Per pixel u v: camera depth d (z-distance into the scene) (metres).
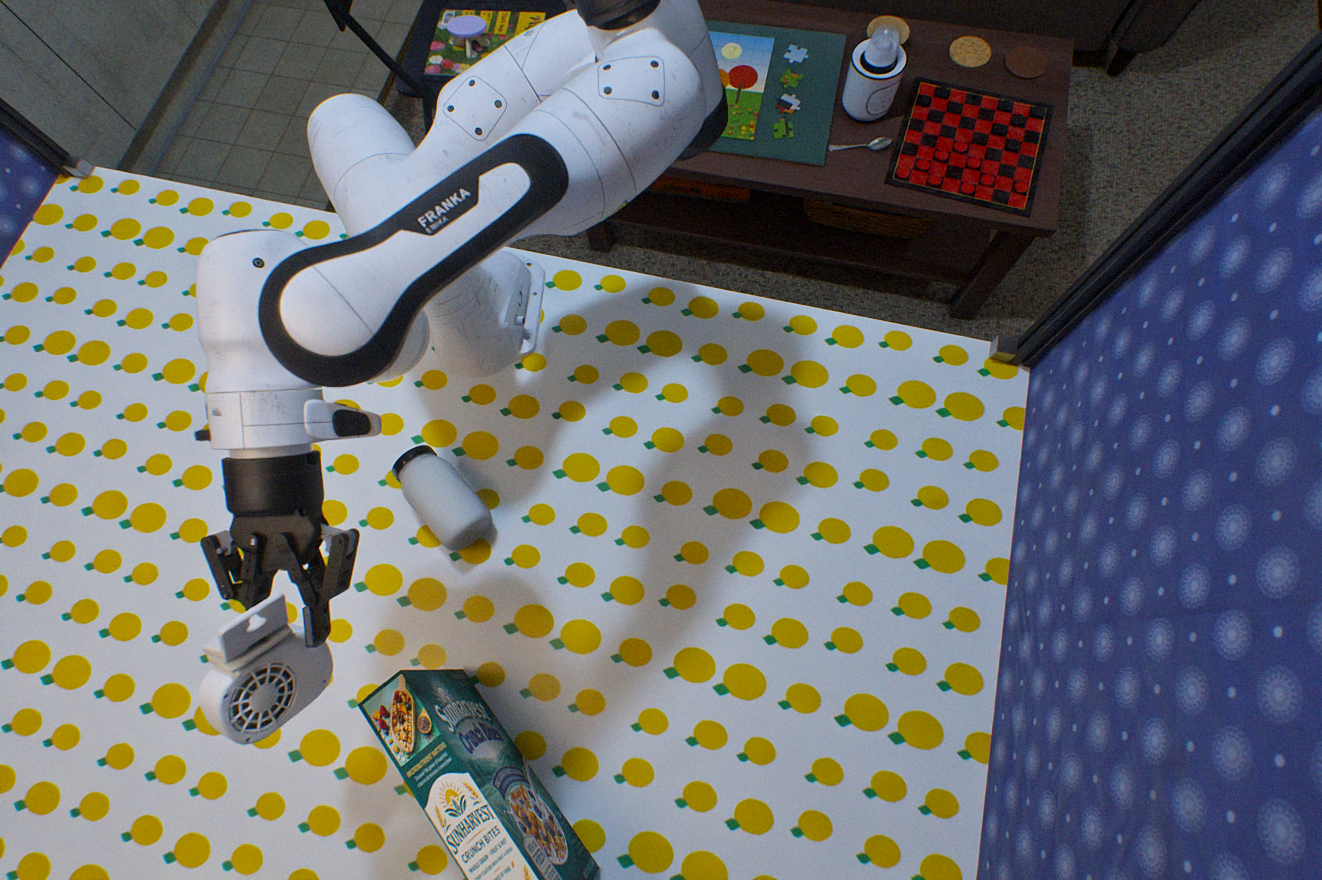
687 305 1.053
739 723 0.860
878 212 1.726
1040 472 0.872
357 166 0.688
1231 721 0.475
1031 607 0.811
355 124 0.707
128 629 0.945
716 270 1.974
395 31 2.351
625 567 0.931
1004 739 0.802
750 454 0.971
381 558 0.956
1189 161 1.995
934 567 0.906
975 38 1.622
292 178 2.175
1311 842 0.396
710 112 0.685
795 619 0.896
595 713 0.874
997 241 1.589
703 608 0.907
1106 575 0.669
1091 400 0.781
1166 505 0.601
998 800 0.782
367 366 0.487
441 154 0.680
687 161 1.566
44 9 1.762
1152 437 0.646
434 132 0.679
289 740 0.886
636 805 0.838
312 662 0.605
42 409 1.064
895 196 1.502
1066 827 0.639
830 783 0.832
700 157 1.567
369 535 0.967
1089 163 2.013
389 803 0.855
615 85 0.557
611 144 0.559
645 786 0.844
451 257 0.496
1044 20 1.961
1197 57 2.111
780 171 1.541
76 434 1.046
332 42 2.353
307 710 0.897
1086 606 0.692
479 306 0.913
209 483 1.007
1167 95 2.073
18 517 1.009
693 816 0.830
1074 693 0.677
